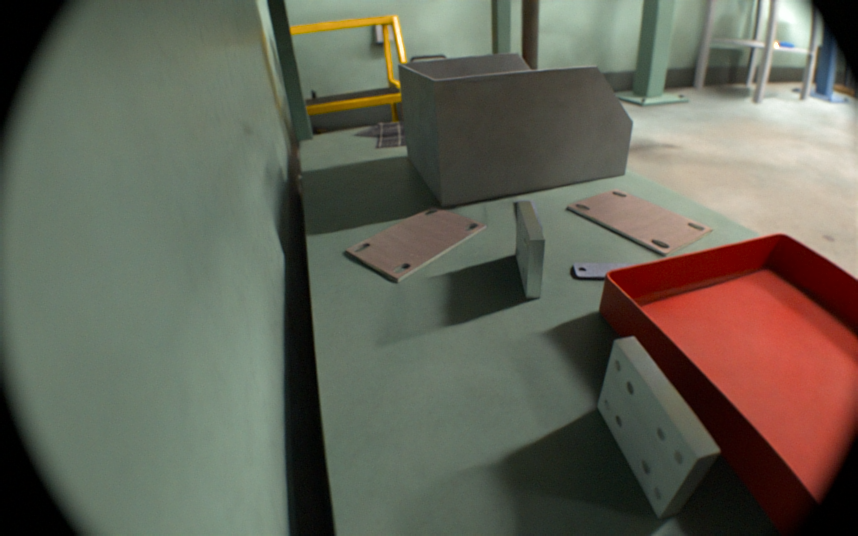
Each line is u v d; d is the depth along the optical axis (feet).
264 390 1.047
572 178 2.300
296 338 1.785
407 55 6.035
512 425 1.012
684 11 7.033
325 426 1.047
